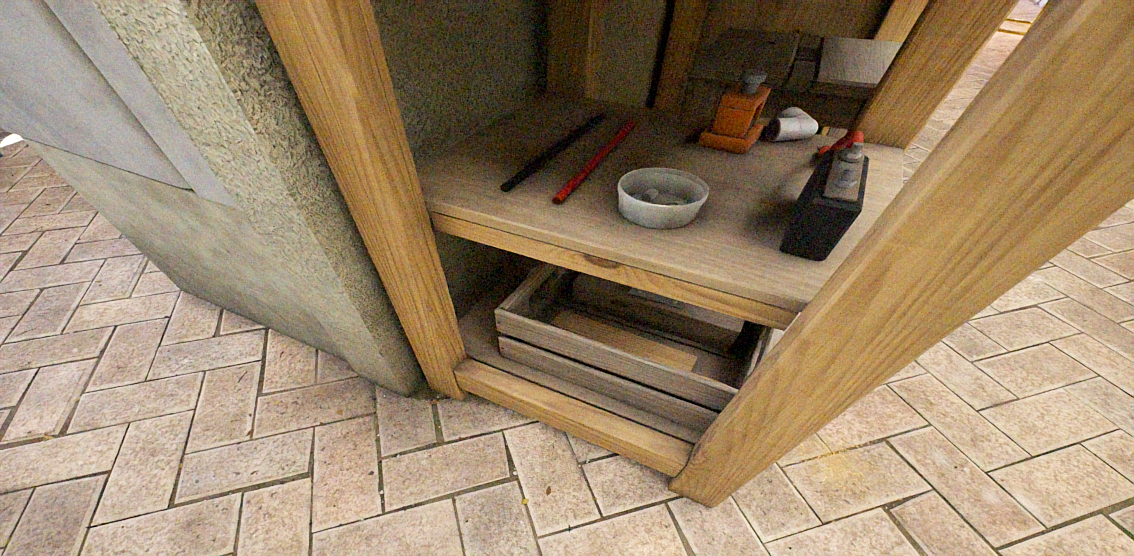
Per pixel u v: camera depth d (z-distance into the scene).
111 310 1.003
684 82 1.244
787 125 0.573
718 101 0.721
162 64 0.380
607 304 0.795
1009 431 0.785
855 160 0.402
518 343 0.693
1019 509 0.686
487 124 0.681
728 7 1.106
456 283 0.808
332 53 0.332
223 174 0.477
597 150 0.578
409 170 0.445
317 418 0.800
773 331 0.614
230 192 0.503
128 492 0.701
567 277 0.844
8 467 0.731
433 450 0.756
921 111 0.551
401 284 0.569
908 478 0.721
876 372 0.335
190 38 0.337
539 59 0.735
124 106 0.492
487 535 0.656
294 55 0.351
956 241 0.241
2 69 0.546
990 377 0.879
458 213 0.480
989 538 0.657
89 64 0.455
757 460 0.512
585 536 0.655
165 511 0.682
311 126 0.435
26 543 0.646
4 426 0.793
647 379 0.602
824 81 0.630
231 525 0.666
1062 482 0.717
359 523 0.670
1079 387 0.855
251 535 0.655
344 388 0.848
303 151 0.439
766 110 0.709
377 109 0.380
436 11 0.507
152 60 0.382
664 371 0.570
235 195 0.503
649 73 1.237
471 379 0.725
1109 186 0.197
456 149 0.580
